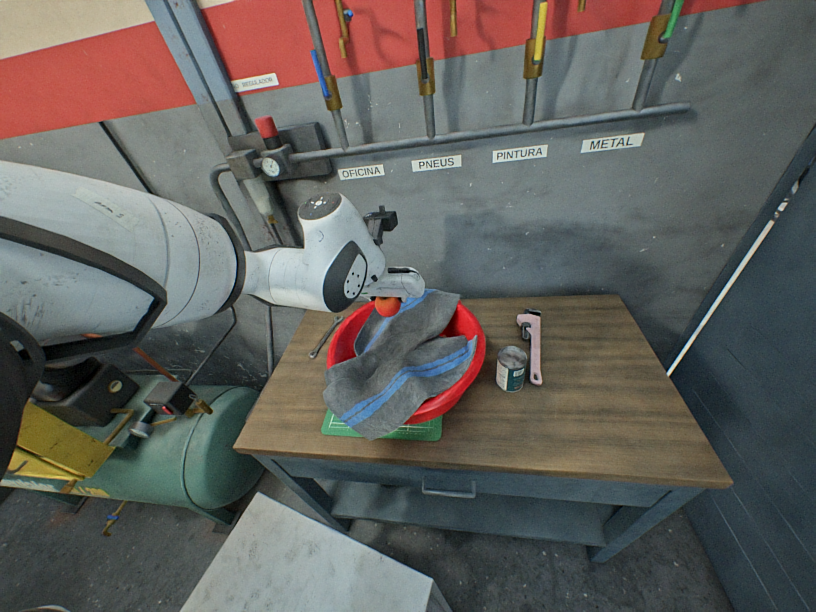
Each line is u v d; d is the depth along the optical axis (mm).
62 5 680
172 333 1474
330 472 825
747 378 883
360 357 754
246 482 1184
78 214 176
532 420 697
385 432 632
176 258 220
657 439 629
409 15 621
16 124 876
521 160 774
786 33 573
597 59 630
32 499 1611
